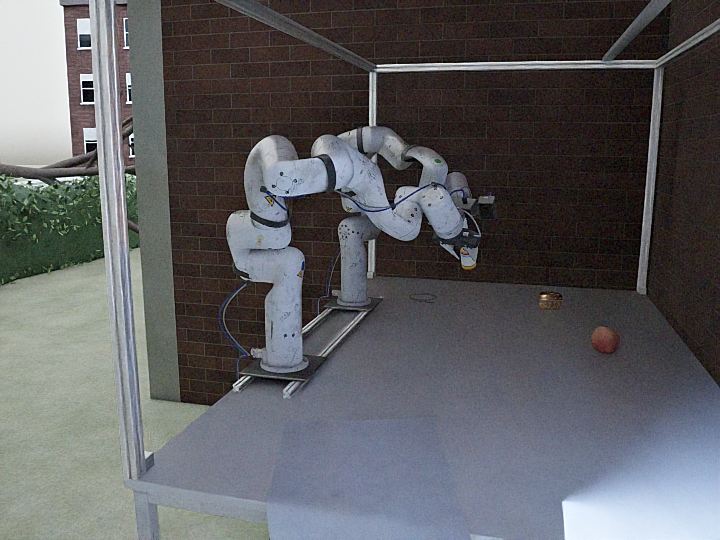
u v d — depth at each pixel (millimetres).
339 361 1748
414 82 2950
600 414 1397
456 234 1575
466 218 1802
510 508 1032
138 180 3411
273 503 1046
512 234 2972
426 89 2943
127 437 1107
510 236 2976
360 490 1088
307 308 3305
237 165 3250
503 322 2137
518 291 2594
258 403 1459
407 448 1242
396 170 3051
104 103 985
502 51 2827
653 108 2432
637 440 1269
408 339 1948
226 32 3130
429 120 2967
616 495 1066
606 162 2807
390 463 1180
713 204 1956
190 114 3262
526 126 2864
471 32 2844
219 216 3331
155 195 3402
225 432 1309
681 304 2279
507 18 2794
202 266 3412
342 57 2257
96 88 984
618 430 1316
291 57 3073
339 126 3079
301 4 3011
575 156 2835
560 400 1477
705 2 2106
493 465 1175
